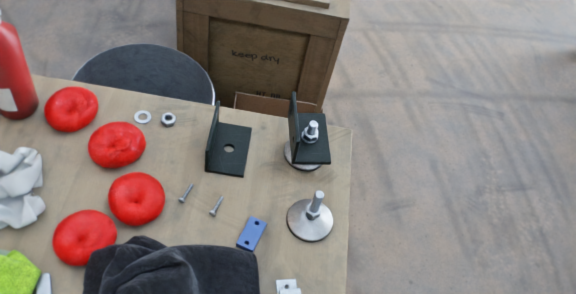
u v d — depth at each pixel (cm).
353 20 244.4
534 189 205.2
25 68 91.5
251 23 149.5
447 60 238.5
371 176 197.6
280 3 144.2
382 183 196.6
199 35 155.0
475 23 255.8
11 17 215.9
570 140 222.4
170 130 101.5
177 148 99.5
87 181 93.1
